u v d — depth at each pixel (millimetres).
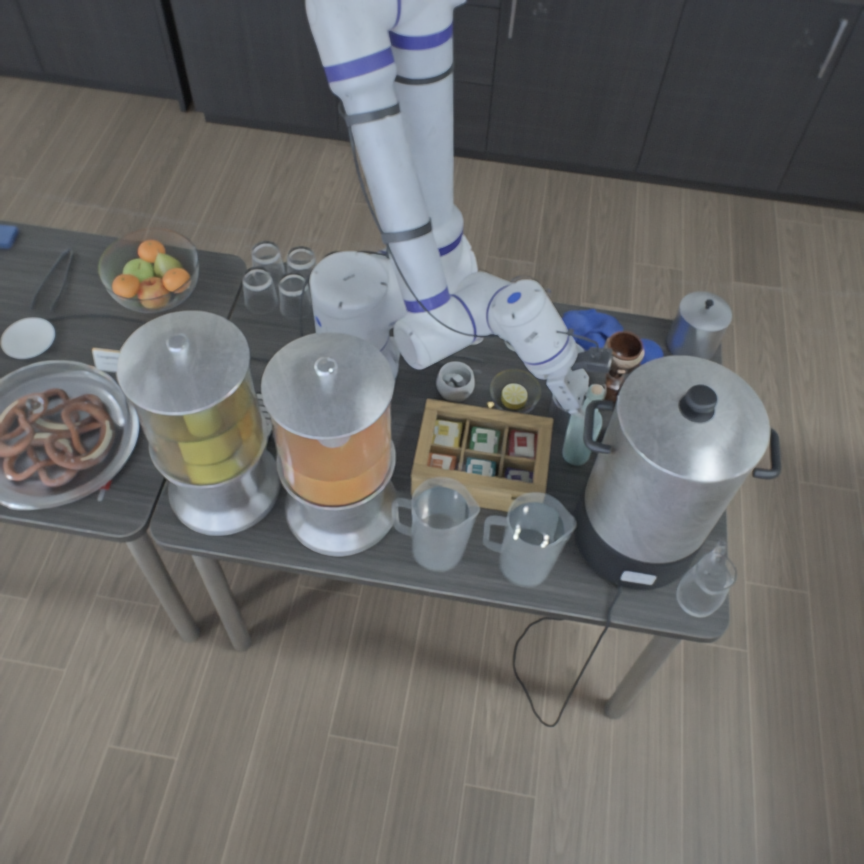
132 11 3285
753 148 3186
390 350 1904
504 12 2919
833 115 3025
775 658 2390
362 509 1628
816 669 2376
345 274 1722
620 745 2245
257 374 1944
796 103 3011
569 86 3105
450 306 1558
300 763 2194
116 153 3476
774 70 2926
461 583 1677
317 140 3562
